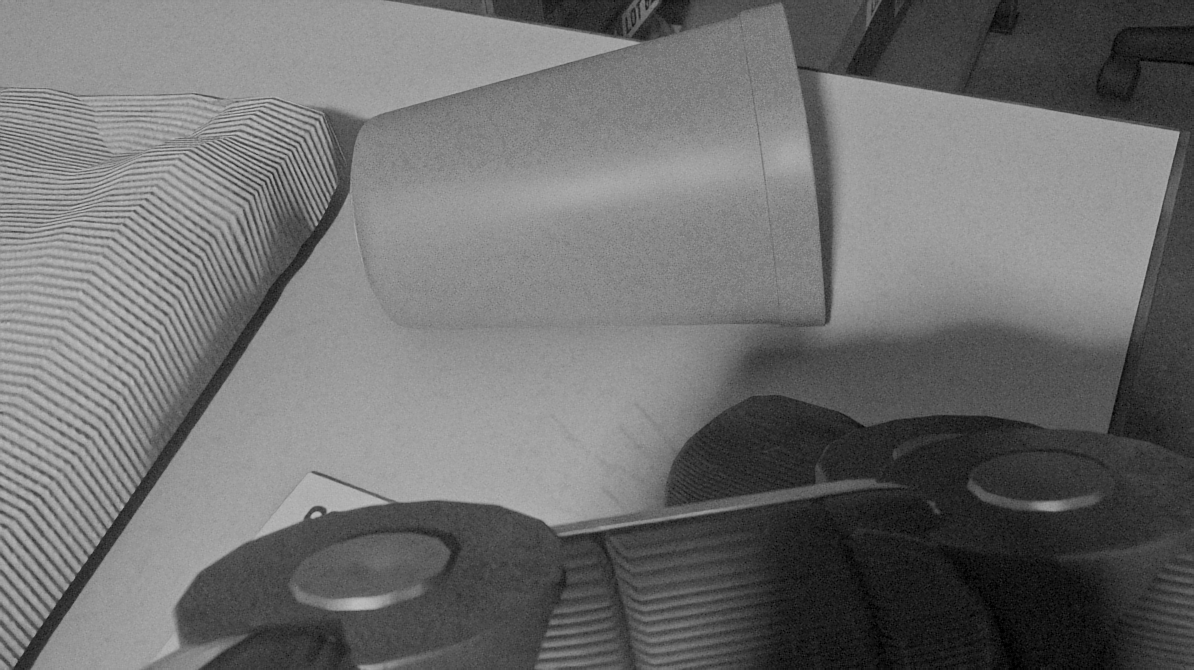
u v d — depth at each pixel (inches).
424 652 3.02
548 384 13.25
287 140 14.23
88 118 15.07
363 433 12.99
